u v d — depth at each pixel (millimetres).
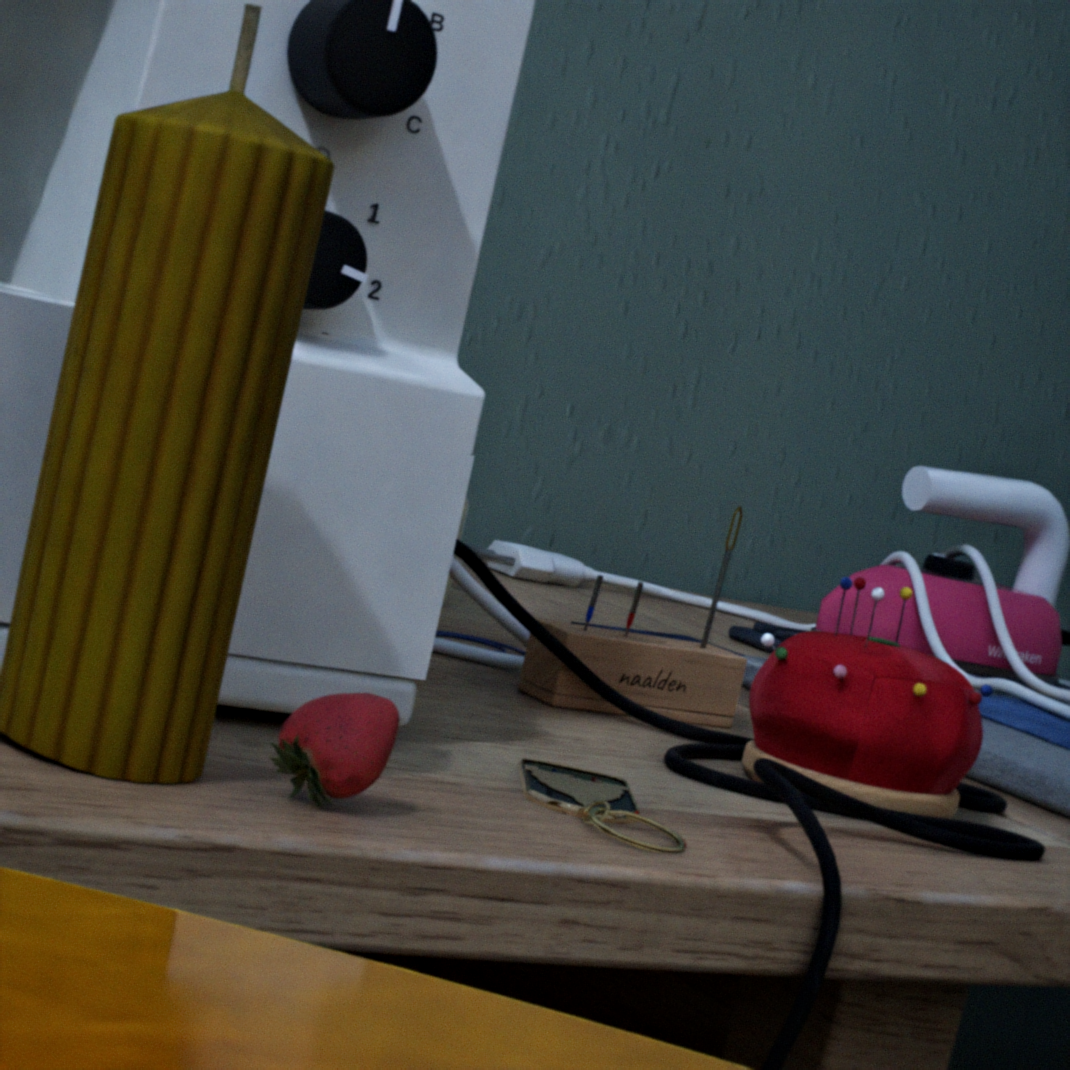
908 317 1360
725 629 1135
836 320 1334
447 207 646
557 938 546
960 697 703
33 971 327
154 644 523
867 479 1365
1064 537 1122
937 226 1359
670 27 1248
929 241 1358
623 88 1240
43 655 524
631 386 1274
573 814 602
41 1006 313
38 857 478
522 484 1251
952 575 1091
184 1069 301
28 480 580
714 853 594
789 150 1299
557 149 1226
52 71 654
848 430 1352
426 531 639
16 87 678
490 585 757
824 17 1296
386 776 599
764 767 618
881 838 666
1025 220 1392
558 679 774
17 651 530
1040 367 1417
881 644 716
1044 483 1435
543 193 1227
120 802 504
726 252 1290
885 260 1345
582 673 771
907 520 1385
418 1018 346
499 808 591
